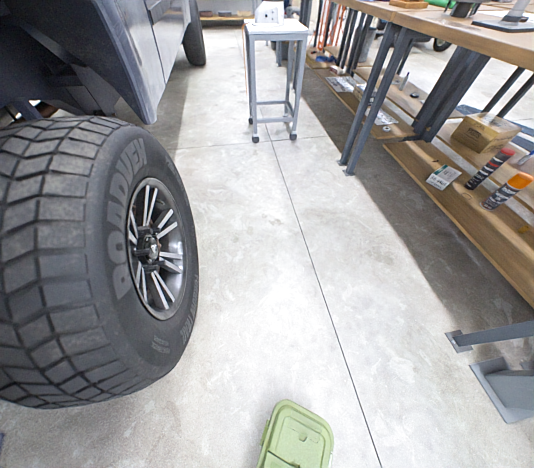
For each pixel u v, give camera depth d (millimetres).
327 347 858
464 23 740
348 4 1216
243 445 682
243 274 1052
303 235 1207
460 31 670
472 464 663
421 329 905
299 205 1354
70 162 344
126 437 690
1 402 740
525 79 2908
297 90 1509
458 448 684
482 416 733
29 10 552
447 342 875
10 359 302
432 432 707
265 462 533
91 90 894
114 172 398
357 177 1538
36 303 293
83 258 315
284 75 2882
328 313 941
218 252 1129
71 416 720
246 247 1151
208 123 2013
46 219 304
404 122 1621
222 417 723
